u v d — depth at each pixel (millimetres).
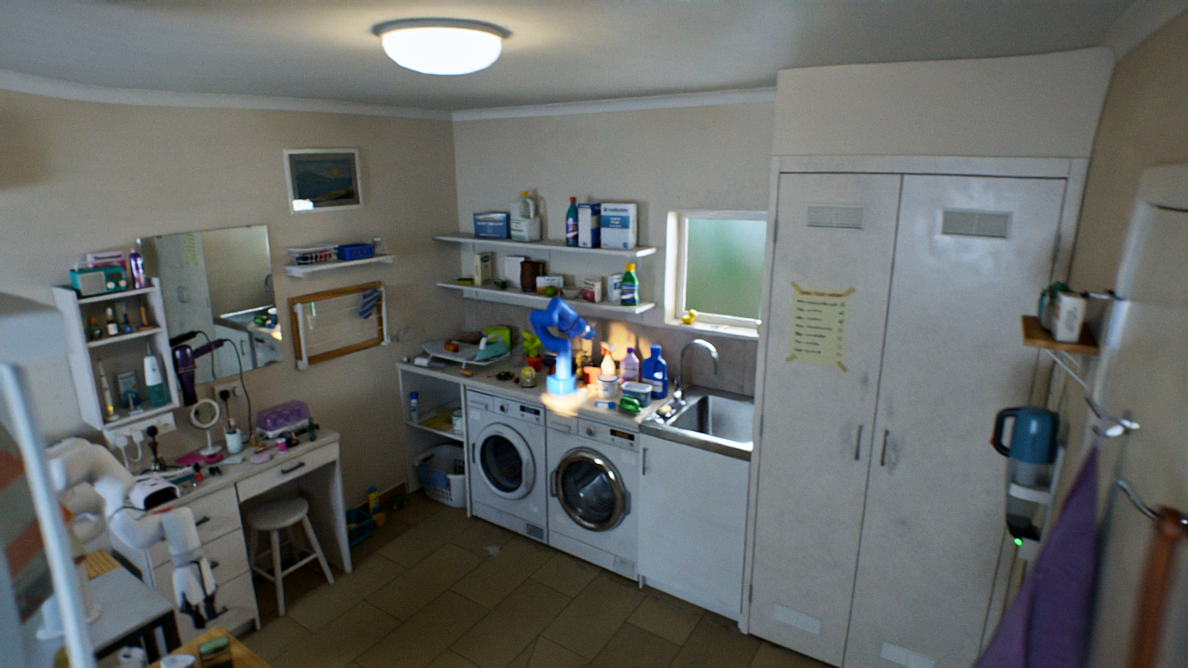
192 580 1615
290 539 3381
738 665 2763
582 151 3629
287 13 1388
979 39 1691
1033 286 2029
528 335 3733
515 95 3180
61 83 2359
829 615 2693
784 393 2593
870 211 2266
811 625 2749
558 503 3498
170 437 2904
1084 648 1103
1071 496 1116
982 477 2240
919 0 1299
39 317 573
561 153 3713
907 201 2192
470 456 3831
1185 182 954
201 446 3038
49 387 2474
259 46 1758
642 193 3470
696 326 3472
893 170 2192
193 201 2855
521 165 3897
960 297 2162
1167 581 769
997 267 2078
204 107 2832
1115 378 1173
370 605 3161
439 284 4181
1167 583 770
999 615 2295
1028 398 2105
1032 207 1984
